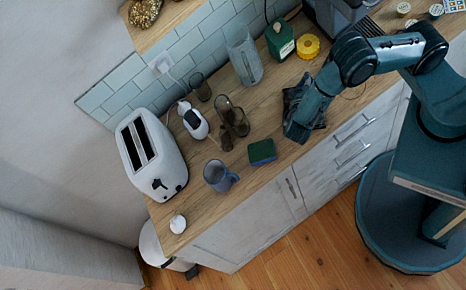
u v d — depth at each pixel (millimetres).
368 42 749
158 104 1333
